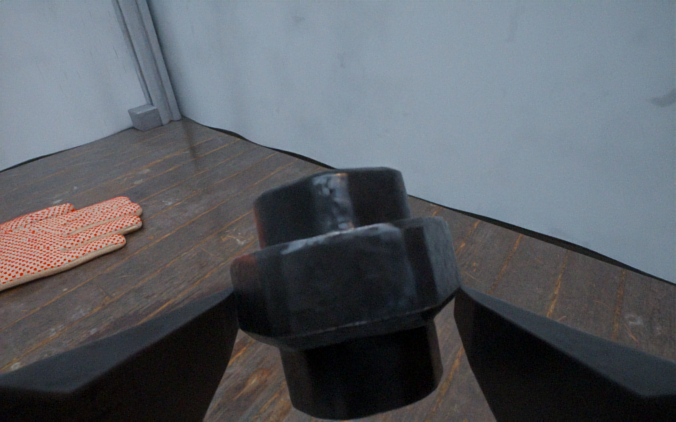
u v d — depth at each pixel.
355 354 0.075
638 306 0.299
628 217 0.321
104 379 0.053
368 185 0.081
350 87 0.431
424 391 0.078
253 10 0.466
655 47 0.259
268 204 0.085
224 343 0.090
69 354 0.059
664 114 0.274
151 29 0.609
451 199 0.420
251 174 0.512
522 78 0.318
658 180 0.294
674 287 0.314
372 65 0.395
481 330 0.083
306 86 0.481
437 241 0.081
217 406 0.244
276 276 0.071
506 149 0.357
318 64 0.449
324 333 0.069
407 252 0.071
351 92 0.434
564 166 0.335
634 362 0.053
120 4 0.570
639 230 0.319
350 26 0.392
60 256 0.357
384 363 0.076
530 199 0.369
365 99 0.423
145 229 0.413
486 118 0.352
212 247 0.382
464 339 0.093
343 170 0.080
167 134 0.647
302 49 0.455
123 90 0.652
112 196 0.476
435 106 0.375
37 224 0.396
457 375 0.256
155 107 0.663
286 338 0.070
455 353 0.270
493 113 0.346
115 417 0.055
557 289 0.317
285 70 0.490
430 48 0.349
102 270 0.359
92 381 0.051
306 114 0.507
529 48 0.303
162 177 0.514
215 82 0.604
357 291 0.070
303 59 0.462
